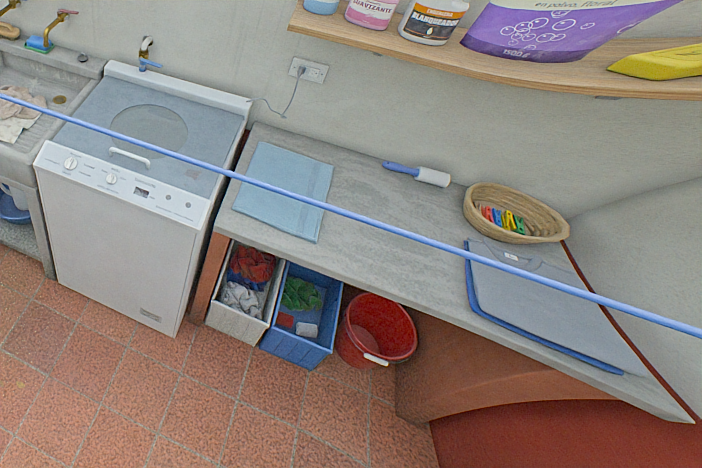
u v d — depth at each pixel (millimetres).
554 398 1297
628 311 234
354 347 1790
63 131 1584
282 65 1549
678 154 1277
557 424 1365
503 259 1295
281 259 2059
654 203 1331
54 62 1915
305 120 1658
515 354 1315
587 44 1050
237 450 1694
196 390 1851
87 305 2108
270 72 1588
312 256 1338
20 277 2206
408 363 1798
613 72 1050
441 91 1356
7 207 2320
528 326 1164
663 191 1331
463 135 1416
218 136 1569
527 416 1428
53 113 333
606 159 1321
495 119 1340
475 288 1229
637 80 1027
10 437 1725
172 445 1709
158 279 1663
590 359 1151
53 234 1814
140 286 1772
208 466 1659
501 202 1459
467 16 1192
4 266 2248
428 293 1250
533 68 1074
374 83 1443
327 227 1410
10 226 2242
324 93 1549
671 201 1312
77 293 2148
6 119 1812
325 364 1917
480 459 1548
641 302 1278
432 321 1723
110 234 1600
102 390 1851
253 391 1846
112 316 2070
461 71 1087
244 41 1552
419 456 1707
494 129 1361
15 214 2289
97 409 1801
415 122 1465
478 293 1207
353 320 2015
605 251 1361
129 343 1988
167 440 1721
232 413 1788
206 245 1942
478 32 1106
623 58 1038
